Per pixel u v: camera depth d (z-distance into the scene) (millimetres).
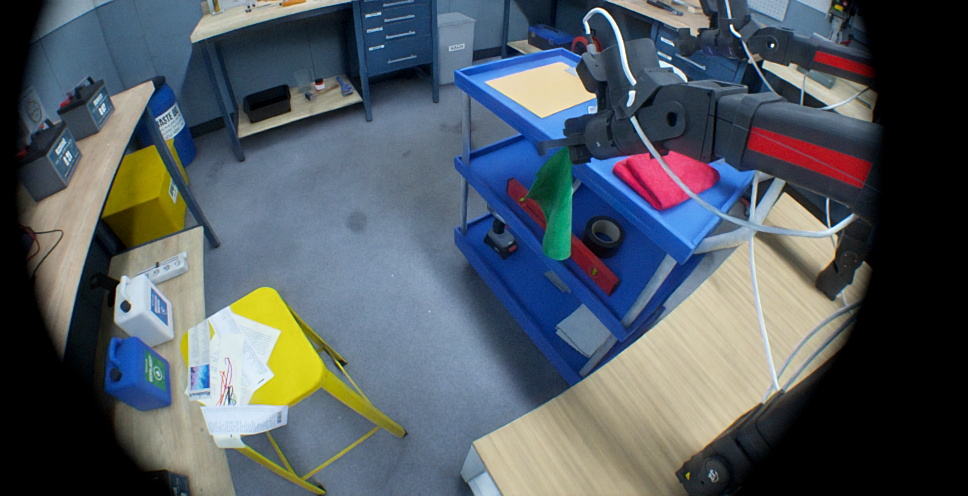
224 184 1939
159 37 1850
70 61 1187
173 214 1537
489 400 1053
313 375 553
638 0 1962
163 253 1283
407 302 1380
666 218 575
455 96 2742
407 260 1550
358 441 769
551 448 327
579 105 896
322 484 788
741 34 454
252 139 2323
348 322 1296
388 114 2539
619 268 851
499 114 876
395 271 1502
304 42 2463
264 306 661
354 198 1862
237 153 2075
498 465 315
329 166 2076
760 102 188
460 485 814
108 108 845
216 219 1708
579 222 987
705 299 469
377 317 1321
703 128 239
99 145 719
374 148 2215
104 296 1047
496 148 1265
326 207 1806
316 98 2392
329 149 2212
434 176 2001
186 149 2045
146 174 1517
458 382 1111
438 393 1078
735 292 469
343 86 2458
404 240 1641
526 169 1179
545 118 842
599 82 390
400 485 811
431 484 817
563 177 564
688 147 258
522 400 1046
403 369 1149
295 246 1594
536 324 1065
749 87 1688
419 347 1222
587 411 361
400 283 1453
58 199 536
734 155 213
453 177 1993
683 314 455
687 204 600
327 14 2432
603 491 274
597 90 400
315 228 1689
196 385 494
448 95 2755
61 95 1091
